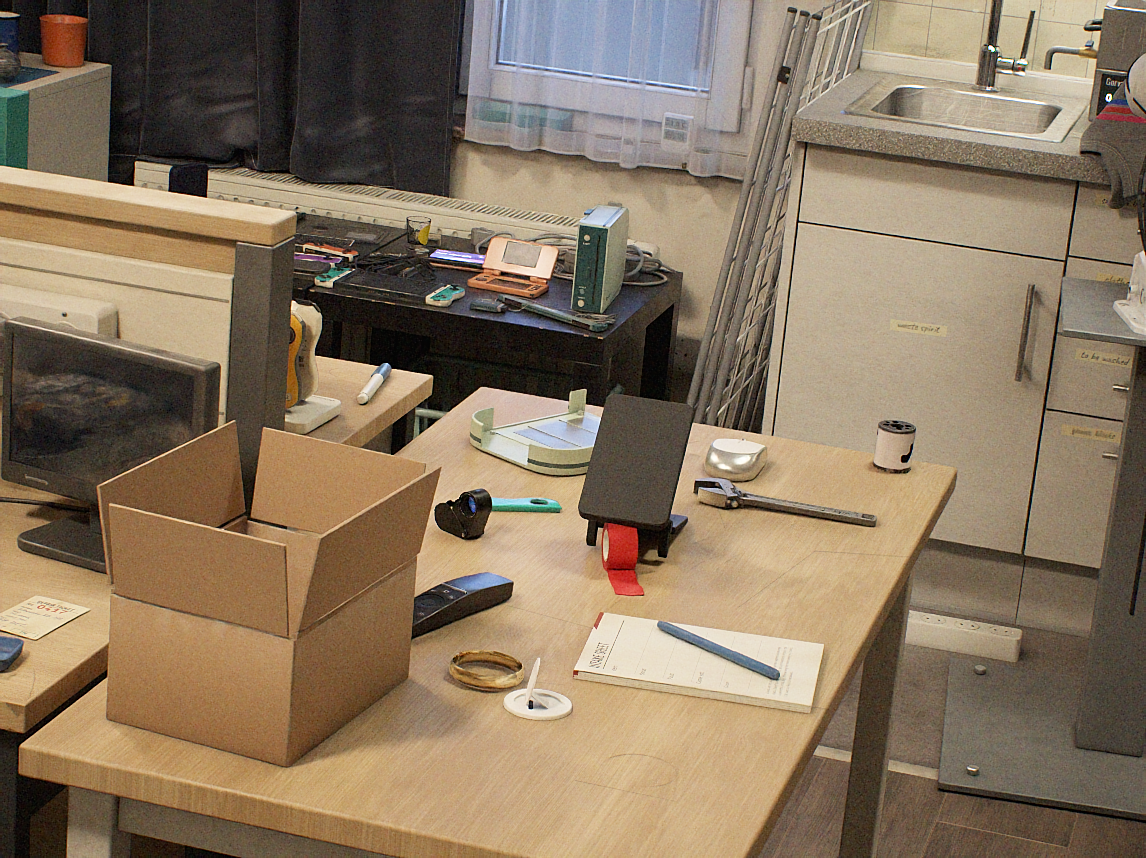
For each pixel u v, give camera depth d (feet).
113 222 8.304
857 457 9.831
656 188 16.853
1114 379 14.393
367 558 6.961
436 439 9.590
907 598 9.800
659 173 16.821
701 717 7.365
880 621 8.347
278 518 7.491
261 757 6.834
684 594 8.285
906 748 13.313
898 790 12.819
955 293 14.522
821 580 8.518
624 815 6.720
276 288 8.209
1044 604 15.072
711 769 7.037
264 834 6.820
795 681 7.614
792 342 14.869
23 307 8.276
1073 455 14.572
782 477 9.518
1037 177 14.222
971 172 14.318
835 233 14.629
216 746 6.882
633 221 16.957
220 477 7.389
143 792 6.737
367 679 7.178
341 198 16.968
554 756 7.028
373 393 9.557
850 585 8.497
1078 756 13.282
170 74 17.207
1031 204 14.270
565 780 6.890
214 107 17.260
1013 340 14.498
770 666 7.628
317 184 17.158
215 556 6.688
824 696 7.589
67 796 8.932
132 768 6.735
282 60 17.097
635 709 7.378
